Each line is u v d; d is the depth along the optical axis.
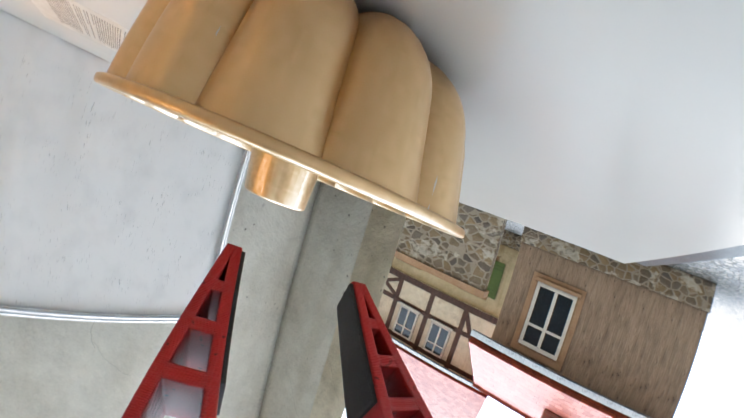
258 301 1.508
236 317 1.401
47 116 0.526
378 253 1.888
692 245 0.204
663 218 0.191
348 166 0.096
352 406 0.063
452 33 0.124
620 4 0.066
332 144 0.097
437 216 0.114
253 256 1.420
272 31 0.085
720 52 0.053
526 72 0.126
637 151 0.132
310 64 0.089
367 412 0.059
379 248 1.891
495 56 0.126
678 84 0.076
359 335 0.070
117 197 0.765
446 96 0.135
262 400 1.680
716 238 0.160
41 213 0.554
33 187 0.522
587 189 0.227
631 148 0.133
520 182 0.307
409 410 0.058
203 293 0.054
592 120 0.132
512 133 0.199
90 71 0.604
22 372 0.543
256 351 1.565
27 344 0.566
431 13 0.116
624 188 0.185
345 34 0.099
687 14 0.052
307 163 0.081
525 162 0.241
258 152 0.177
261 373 1.632
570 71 0.108
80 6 0.227
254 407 1.631
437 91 0.134
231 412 1.475
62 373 0.680
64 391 0.683
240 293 1.395
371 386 0.059
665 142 0.109
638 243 0.302
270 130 0.082
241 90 0.081
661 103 0.090
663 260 0.325
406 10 0.121
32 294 0.542
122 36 0.317
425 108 0.114
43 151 0.535
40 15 0.310
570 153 0.181
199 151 0.995
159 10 0.099
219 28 0.089
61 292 0.625
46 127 0.530
